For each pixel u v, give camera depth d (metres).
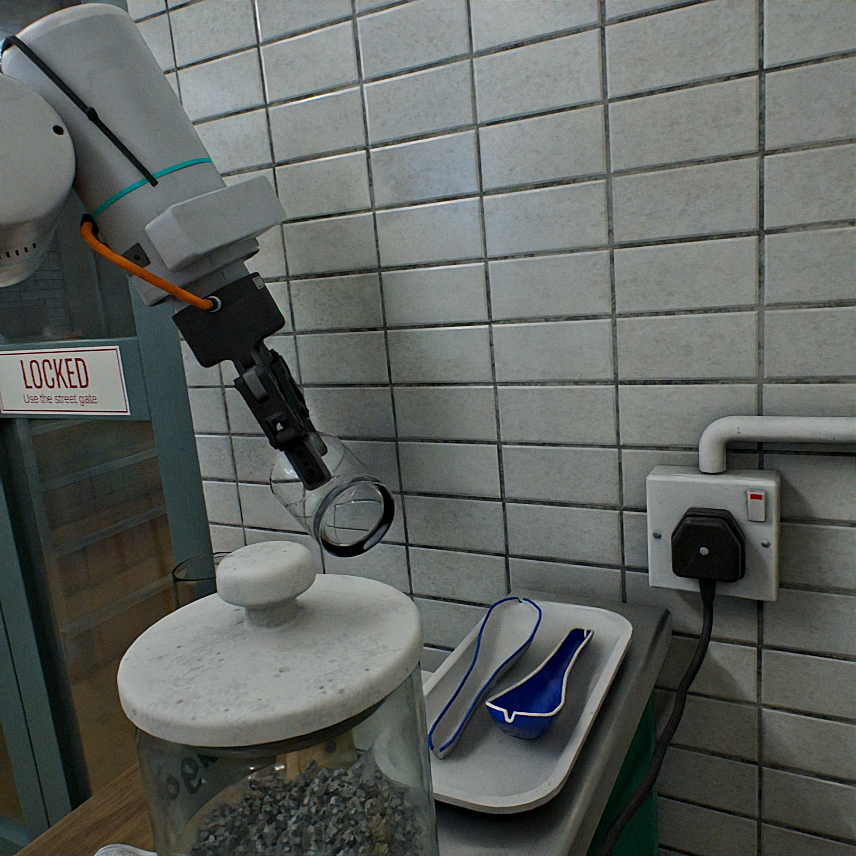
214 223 0.506
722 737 0.580
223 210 0.514
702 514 0.502
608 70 0.512
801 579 0.526
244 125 0.664
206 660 0.238
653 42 0.495
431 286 0.612
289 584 0.241
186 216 0.490
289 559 0.246
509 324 0.587
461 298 0.602
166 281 0.484
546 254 0.561
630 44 0.502
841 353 0.483
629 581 0.587
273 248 0.679
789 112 0.467
